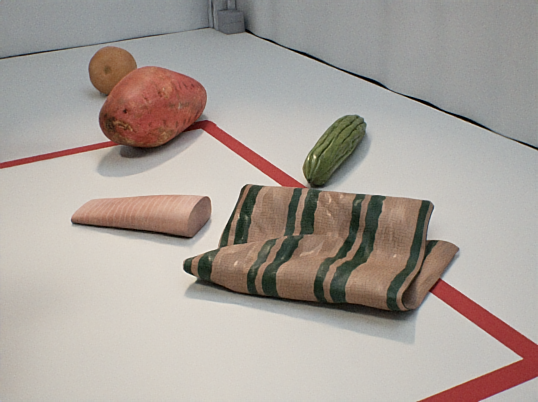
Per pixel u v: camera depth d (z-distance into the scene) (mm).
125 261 722
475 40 983
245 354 586
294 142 977
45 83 1265
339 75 1230
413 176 866
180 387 554
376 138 976
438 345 585
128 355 591
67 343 609
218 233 764
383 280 619
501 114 960
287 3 1367
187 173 903
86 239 766
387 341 592
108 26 1491
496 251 708
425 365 564
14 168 941
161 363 581
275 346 593
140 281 689
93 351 598
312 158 842
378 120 1035
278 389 547
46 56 1423
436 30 1044
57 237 772
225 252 671
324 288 623
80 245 755
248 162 925
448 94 1045
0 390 560
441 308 629
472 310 624
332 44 1269
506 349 577
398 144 955
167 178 892
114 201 798
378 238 700
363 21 1186
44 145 1007
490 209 785
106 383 562
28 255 741
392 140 968
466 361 566
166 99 945
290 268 642
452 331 600
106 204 795
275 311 636
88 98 1181
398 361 570
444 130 991
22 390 559
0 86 1261
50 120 1096
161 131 950
